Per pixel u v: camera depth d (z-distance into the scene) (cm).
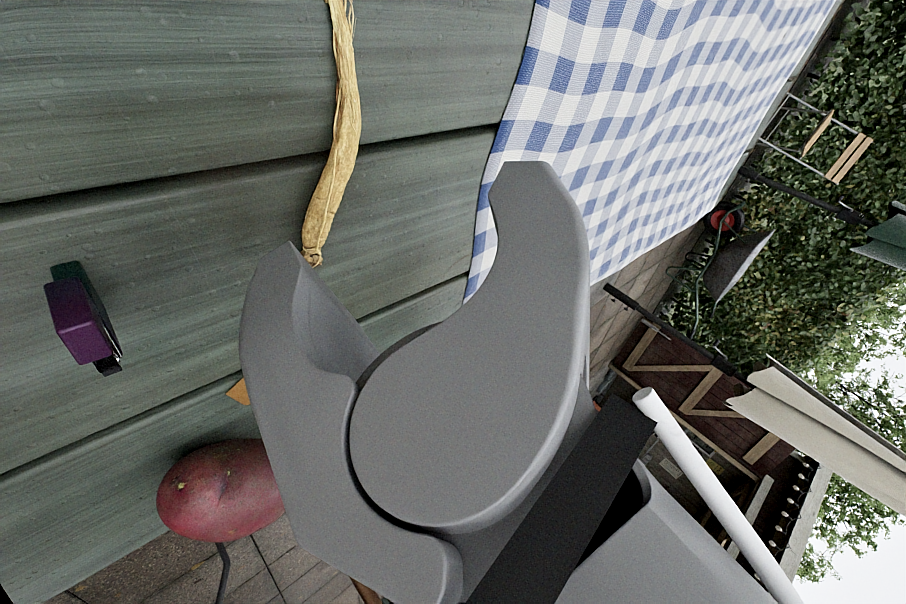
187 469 25.7
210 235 21.4
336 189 23.3
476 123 29.8
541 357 9.0
